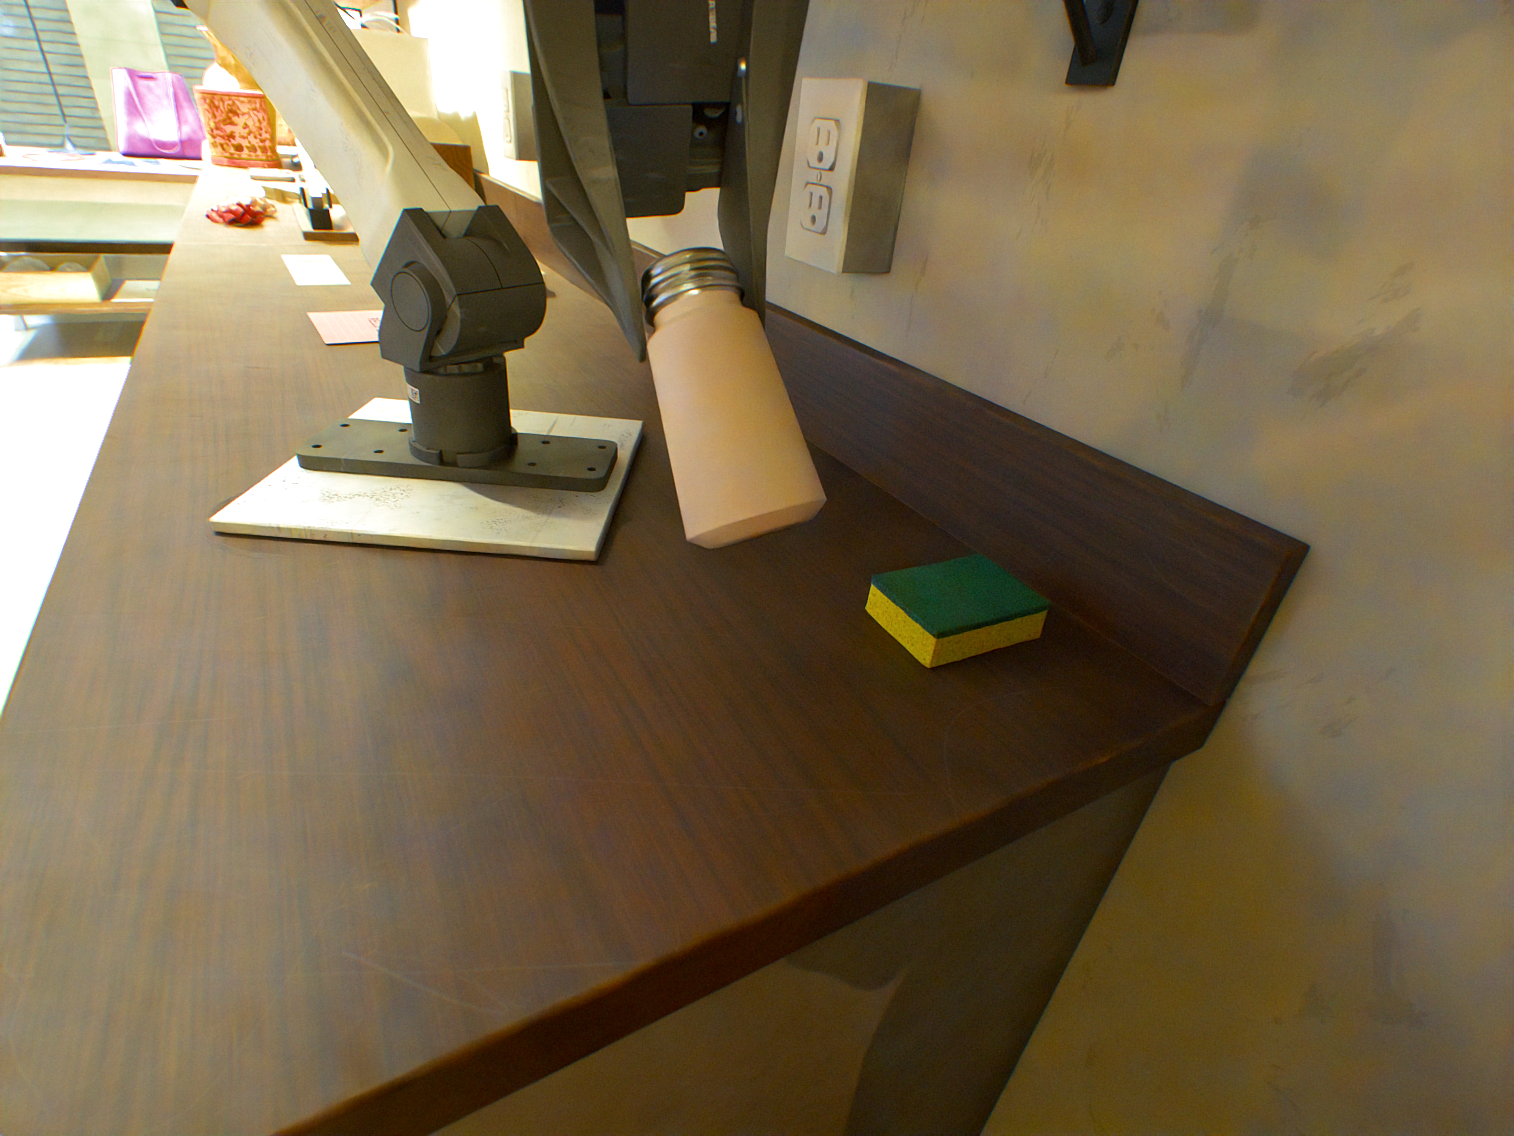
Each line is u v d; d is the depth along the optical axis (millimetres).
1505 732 295
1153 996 466
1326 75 304
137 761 287
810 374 623
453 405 471
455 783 292
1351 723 341
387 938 237
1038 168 425
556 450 527
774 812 294
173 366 655
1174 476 391
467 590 405
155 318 769
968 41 450
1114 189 390
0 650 1633
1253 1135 424
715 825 286
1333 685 345
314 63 419
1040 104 417
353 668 343
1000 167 447
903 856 287
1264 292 339
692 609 410
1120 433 413
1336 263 313
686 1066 305
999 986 464
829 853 280
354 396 634
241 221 1238
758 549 474
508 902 251
